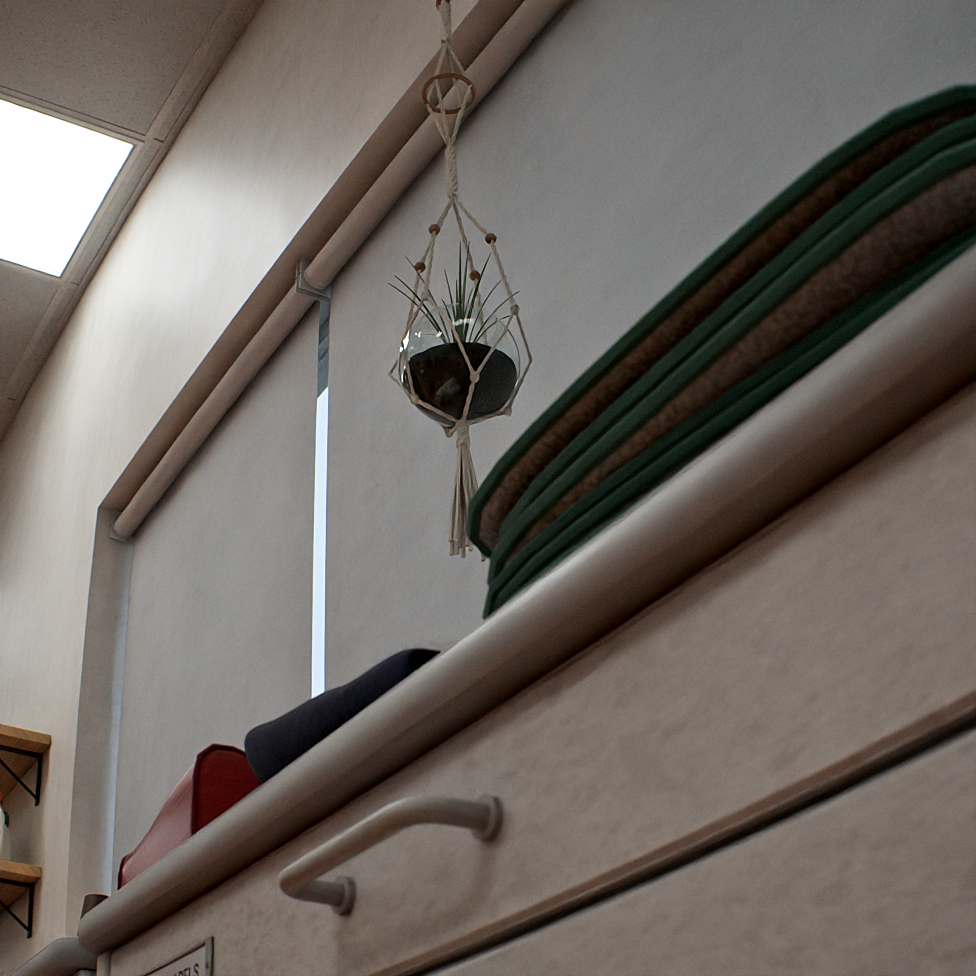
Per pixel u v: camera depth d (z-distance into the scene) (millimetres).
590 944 363
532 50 1956
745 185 1438
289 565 2218
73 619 2981
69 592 3070
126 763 2698
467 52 2034
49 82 3158
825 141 1341
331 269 2335
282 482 2336
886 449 322
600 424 416
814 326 357
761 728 331
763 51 1468
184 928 603
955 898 268
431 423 1917
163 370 2842
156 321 3002
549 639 402
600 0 1820
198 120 3199
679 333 395
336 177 2251
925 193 319
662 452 393
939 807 279
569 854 382
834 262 339
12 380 4120
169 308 2935
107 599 2938
